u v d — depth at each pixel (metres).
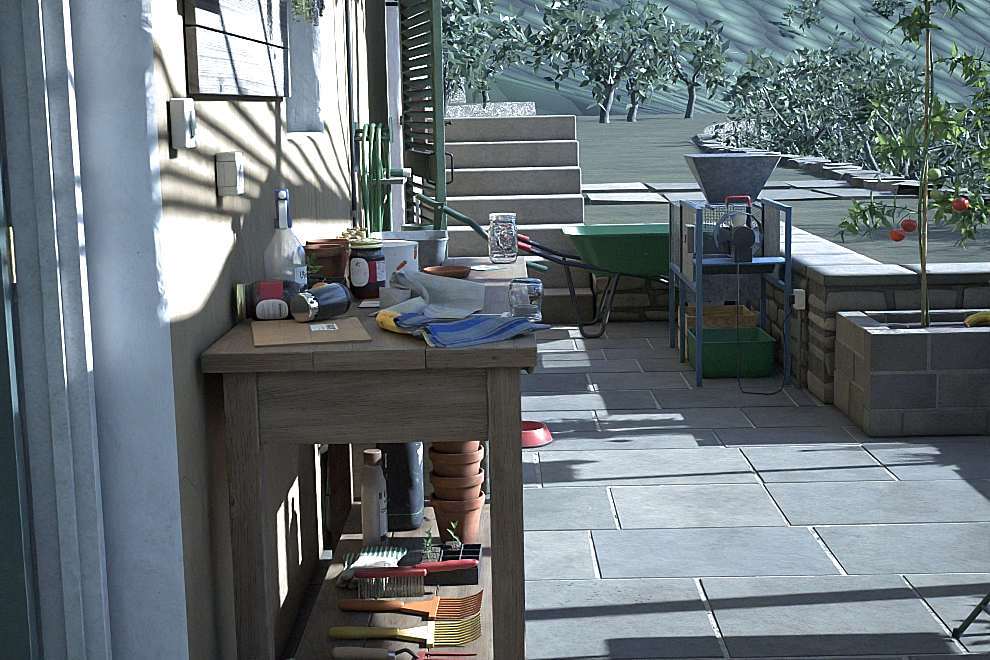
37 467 2.323
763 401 6.081
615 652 3.336
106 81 2.287
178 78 2.427
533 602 3.683
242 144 2.994
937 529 4.229
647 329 8.067
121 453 2.381
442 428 2.551
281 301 2.830
